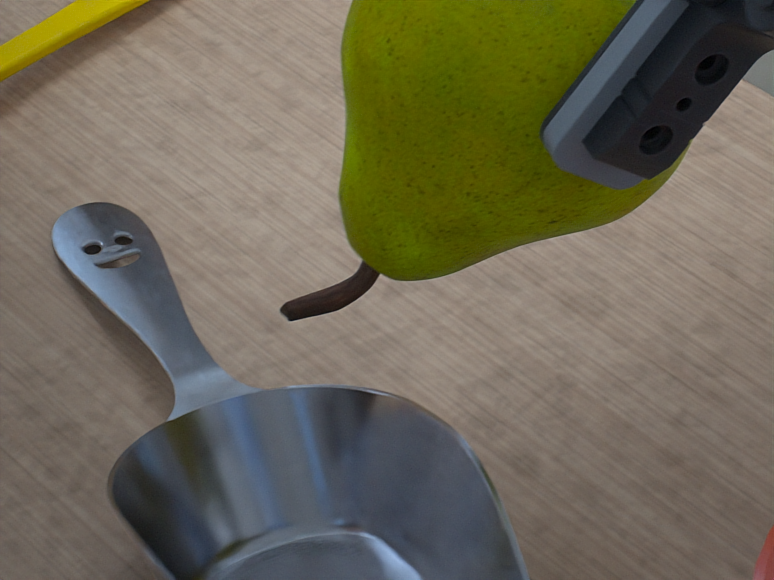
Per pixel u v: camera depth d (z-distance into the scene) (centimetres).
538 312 51.6
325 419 46.2
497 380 49.8
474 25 39.6
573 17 39.7
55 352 50.2
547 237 42.3
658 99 38.0
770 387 49.9
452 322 51.3
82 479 47.3
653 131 38.9
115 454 47.8
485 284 52.3
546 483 47.5
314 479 46.1
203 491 45.7
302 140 56.4
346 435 45.9
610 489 47.4
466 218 41.3
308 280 52.3
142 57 59.0
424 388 49.6
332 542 45.3
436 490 43.0
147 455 45.2
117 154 55.8
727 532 46.5
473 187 40.8
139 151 55.9
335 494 45.9
